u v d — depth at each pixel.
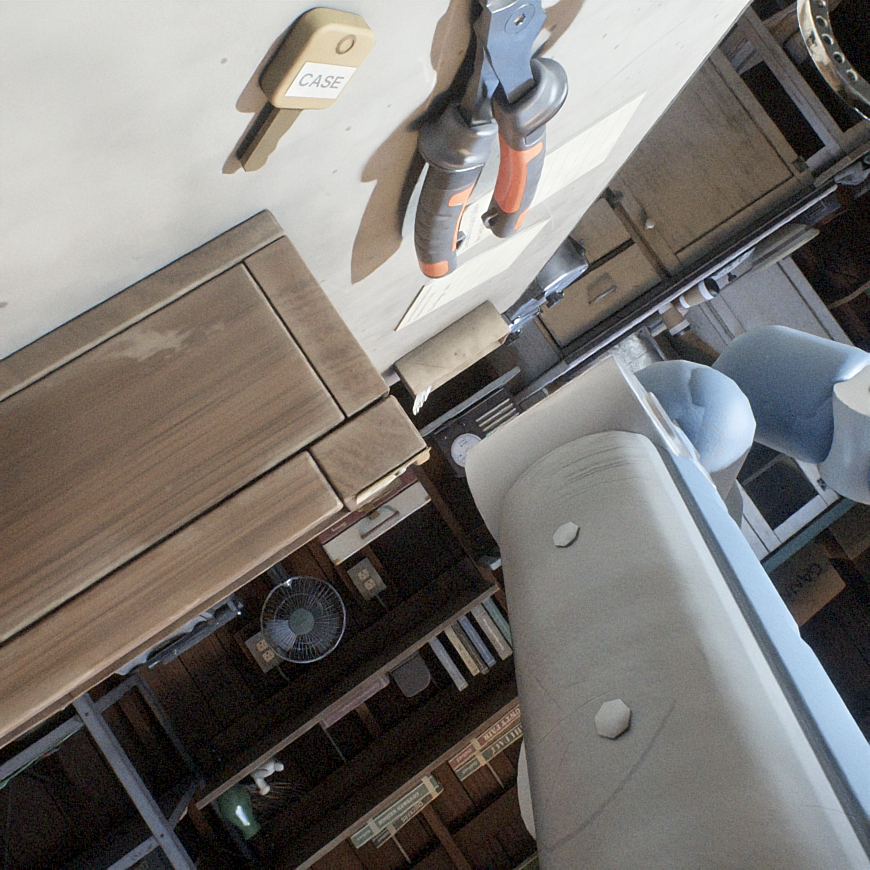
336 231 0.302
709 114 2.178
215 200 0.219
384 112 0.234
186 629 1.894
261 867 2.213
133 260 0.221
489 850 2.414
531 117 0.260
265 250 0.241
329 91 0.189
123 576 0.220
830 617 2.703
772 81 3.042
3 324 0.209
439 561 2.542
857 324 2.809
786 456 2.452
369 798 2.153
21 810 2.249
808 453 0.113
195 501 0.226
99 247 0.203
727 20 0.369
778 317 2.414
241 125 0.192
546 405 0.065
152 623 0.219
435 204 0.288
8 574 0.217
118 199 0.188
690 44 0.368
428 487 2.486
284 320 0.238
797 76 2.362
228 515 0.227
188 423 0.229
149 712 2.328
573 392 0.064
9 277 0.190
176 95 0.166
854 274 2.945
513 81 0.241
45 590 0.217
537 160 0.300
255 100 0.186
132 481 0.225
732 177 2.155
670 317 2.160
